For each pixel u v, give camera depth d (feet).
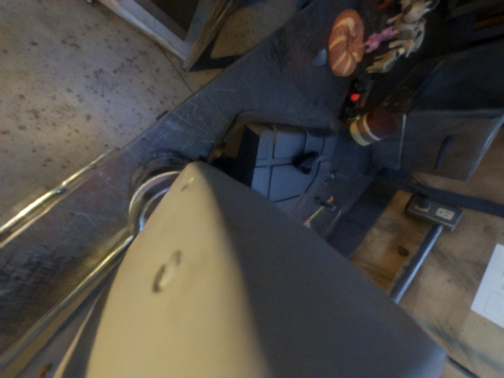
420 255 1.572
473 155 1.270
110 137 2.766
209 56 3.177
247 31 3.409
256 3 3.326
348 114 1.398
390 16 1.331
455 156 1.361
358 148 1.804
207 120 0.799
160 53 2.762
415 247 1.689
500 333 1.157
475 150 1.240
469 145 1.244
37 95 2.207
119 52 2.495
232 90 0.818
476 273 1.383
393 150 1.720
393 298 1.476
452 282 1.416
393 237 1.839
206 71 3.235
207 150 0.850
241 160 0.235
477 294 1.311
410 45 1.195
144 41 2.606
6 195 2.348
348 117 1.411
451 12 1.843
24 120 2.216
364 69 1.360
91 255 0.716
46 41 2.105
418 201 1.771
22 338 0.632
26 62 2.075
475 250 1.471
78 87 2.384
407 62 1.767
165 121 0.702
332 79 1.198
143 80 2.757
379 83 1.588
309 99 1.136
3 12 1.882
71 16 2.147
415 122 1.390
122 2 2.045
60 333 0.743
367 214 2.121
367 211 2.145
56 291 0.689
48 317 0.596
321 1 0.930
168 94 3.015
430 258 1.581
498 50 1.348
